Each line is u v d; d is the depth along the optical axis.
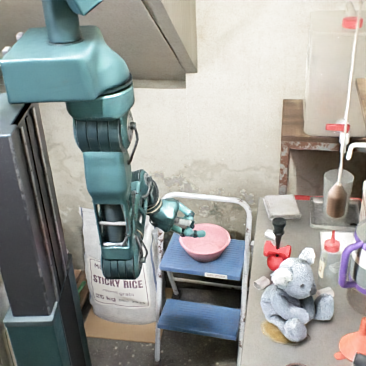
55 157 2.559
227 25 2.099
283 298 1.443
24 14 1.671
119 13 1.609
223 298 2.747
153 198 1.469
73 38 0.975
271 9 2.039
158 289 2.308
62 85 0.939
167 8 1.601
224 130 2.329
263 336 1.444
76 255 2.851
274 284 1.412
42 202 1.172
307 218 1.890
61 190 2.652
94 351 2.492
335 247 1.520
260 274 1.654
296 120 2.005
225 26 2.103
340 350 1.388
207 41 2.145
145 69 2.218
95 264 2.486
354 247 1.387
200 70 2.212
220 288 2.786
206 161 2.422
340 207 0.666
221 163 2.414
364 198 1.610
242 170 2.412
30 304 1.196
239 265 2.203
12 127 1.011
